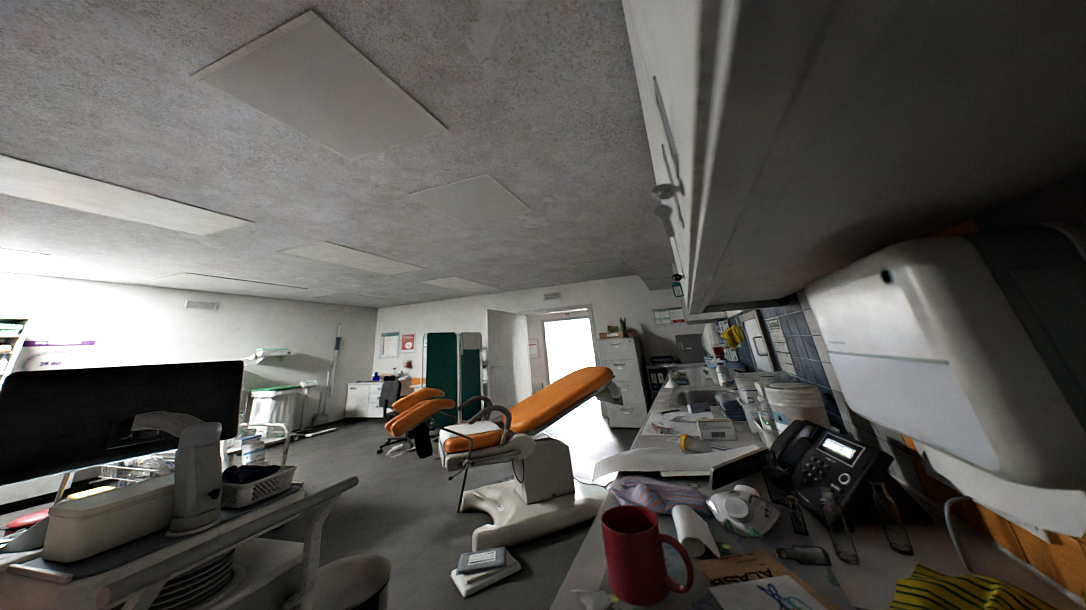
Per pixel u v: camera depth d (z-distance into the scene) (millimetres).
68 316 3252
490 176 1901
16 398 760
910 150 230
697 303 901
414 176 1865
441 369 3915
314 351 5317
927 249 327
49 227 2190
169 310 3906
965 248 316
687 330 4535
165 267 3182
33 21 931
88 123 1318
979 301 302
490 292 5708
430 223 2545
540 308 5388
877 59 150
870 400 464
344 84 1203
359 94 1253
